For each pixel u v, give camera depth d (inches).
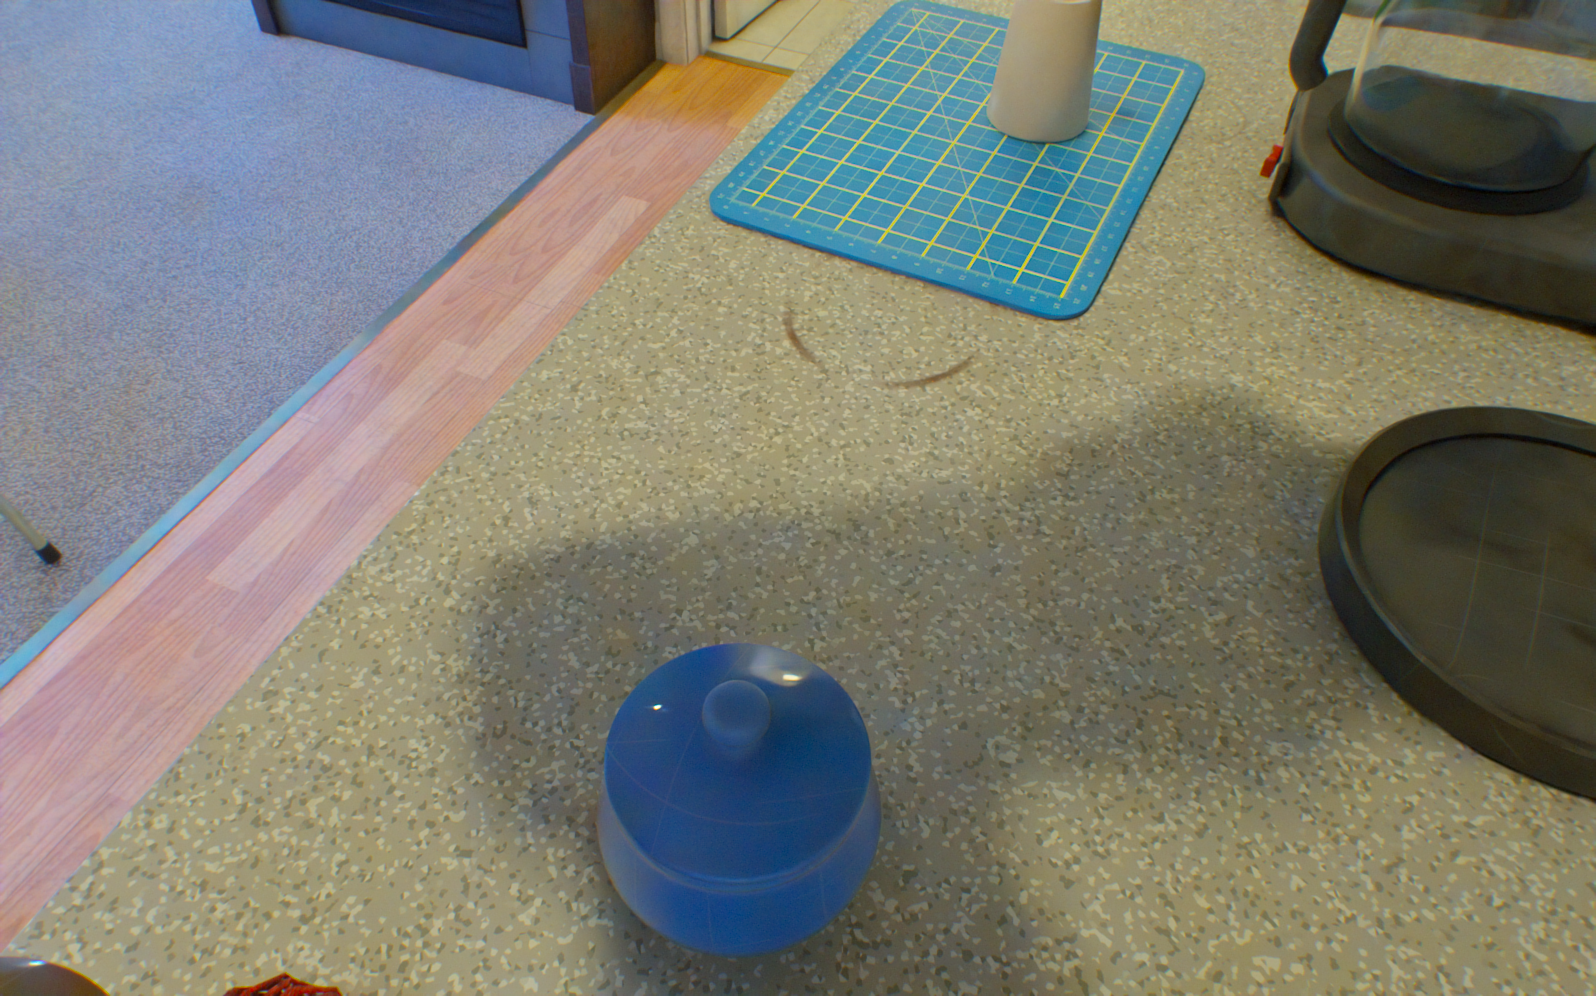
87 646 61.18
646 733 13.08
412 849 15.15
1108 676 17.03
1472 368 21.76
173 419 72.95
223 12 111.35
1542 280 22.04
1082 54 25.55
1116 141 26.95
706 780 12.56
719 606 17.87
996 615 17.78
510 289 82.14
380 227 87.22
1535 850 15.22
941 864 15.05
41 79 102.33
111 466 70.14
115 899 14.69
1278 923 14.54
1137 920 14.55
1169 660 17.23
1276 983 14.04
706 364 21.72
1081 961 14.20
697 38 104.85
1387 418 20.81
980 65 29.41
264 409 73.61
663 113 98.84
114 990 13.92
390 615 17.73
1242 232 24.72
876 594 18.04
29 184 90.97
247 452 70.88
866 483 19.66
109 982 13.99
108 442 71.53
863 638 17.47
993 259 23.79
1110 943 14.36
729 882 12.11
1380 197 22.98
